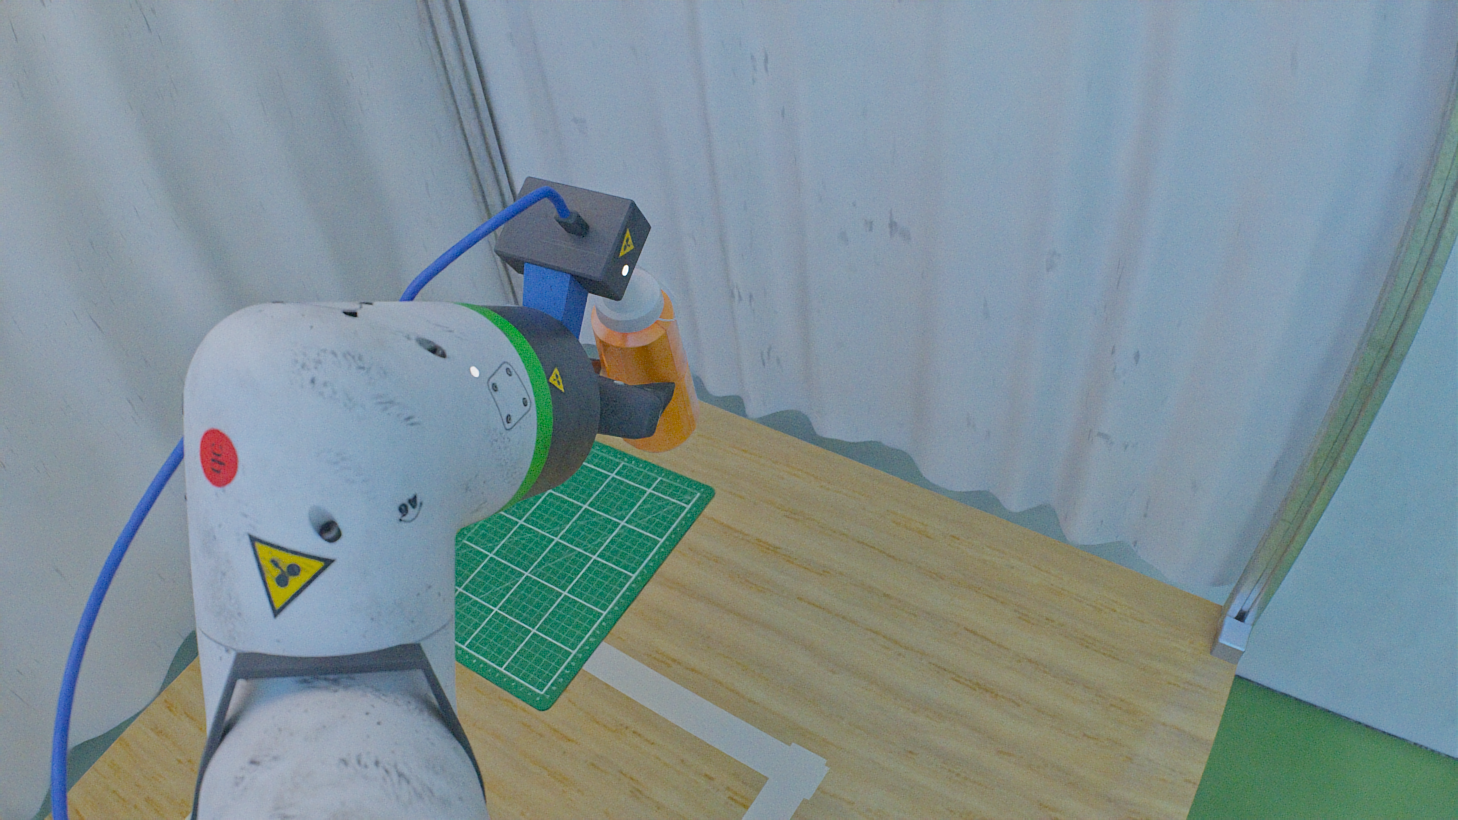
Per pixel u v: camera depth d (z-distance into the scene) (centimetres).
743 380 97.9
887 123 69.2
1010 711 72.9
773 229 84.0
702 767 72.6
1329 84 45.1
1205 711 69.9
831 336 87.4
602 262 43.4
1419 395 93.4
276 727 26.4
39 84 55.2
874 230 77.5
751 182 80.2
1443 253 43.1
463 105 87.5
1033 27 55.7
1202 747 67.7
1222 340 61.7
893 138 69.6
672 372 57.6
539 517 93.7
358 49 80.4
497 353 36.4
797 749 72.8
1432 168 40.7
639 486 95.3
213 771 26.1
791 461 95.9
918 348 82.9
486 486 35.6
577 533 91.6
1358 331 55.6
